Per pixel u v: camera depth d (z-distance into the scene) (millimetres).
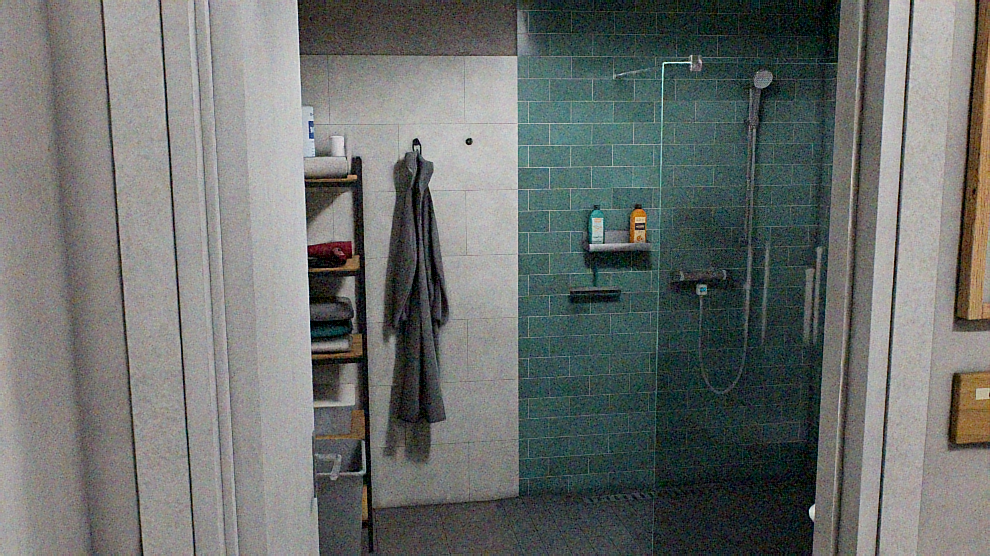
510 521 4115
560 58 4088
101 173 1035
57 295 1003
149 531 1102
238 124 1168
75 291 1051
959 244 1225
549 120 4124
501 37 4039
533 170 4148
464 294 4186
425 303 4023
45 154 978
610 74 4136
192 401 1092
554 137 4140
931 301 1225
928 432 1262
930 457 1269
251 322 1210
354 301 4109
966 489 1287
